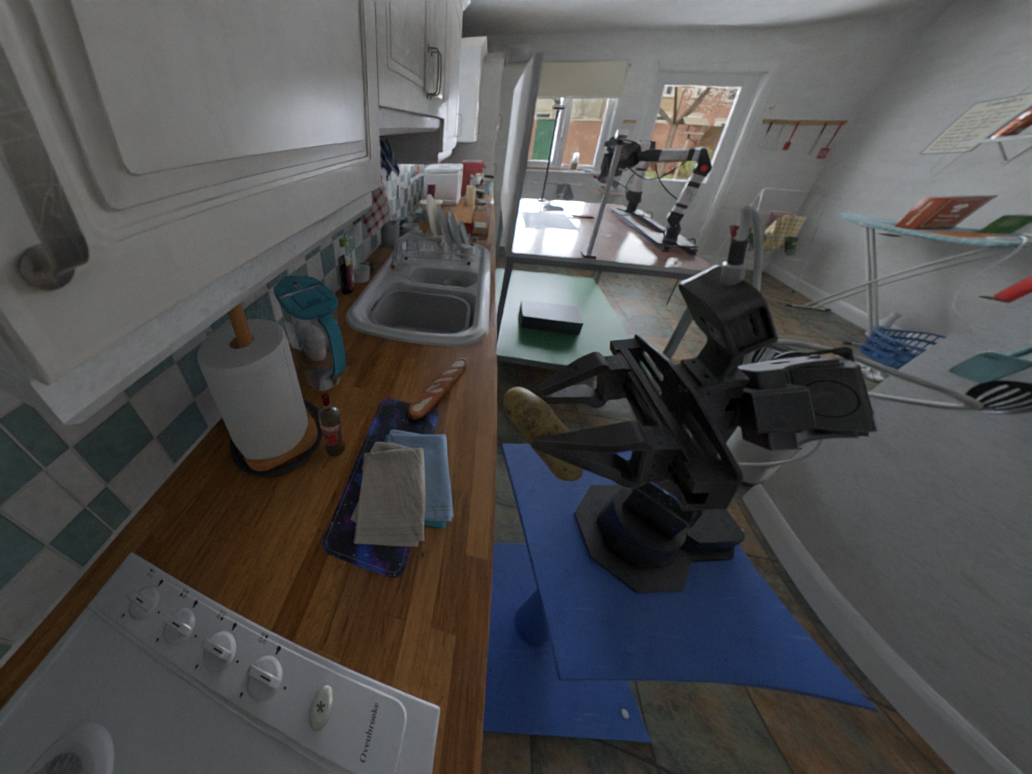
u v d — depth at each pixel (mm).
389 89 602
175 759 263
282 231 334
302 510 511
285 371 516
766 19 2136
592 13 2311
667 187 3273
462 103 2497
